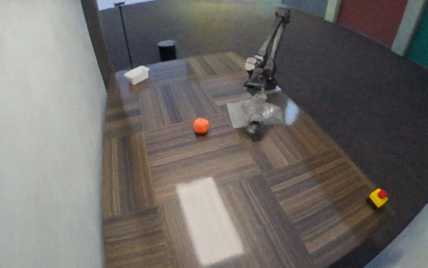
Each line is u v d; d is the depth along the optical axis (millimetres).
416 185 1724
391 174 1875
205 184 888
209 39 5016
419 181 1756
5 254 261
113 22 7601
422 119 2629
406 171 1882
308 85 3279
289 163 960
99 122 1292
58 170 598
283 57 4163
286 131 1127
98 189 953
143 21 7128
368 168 1965
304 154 999
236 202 821
